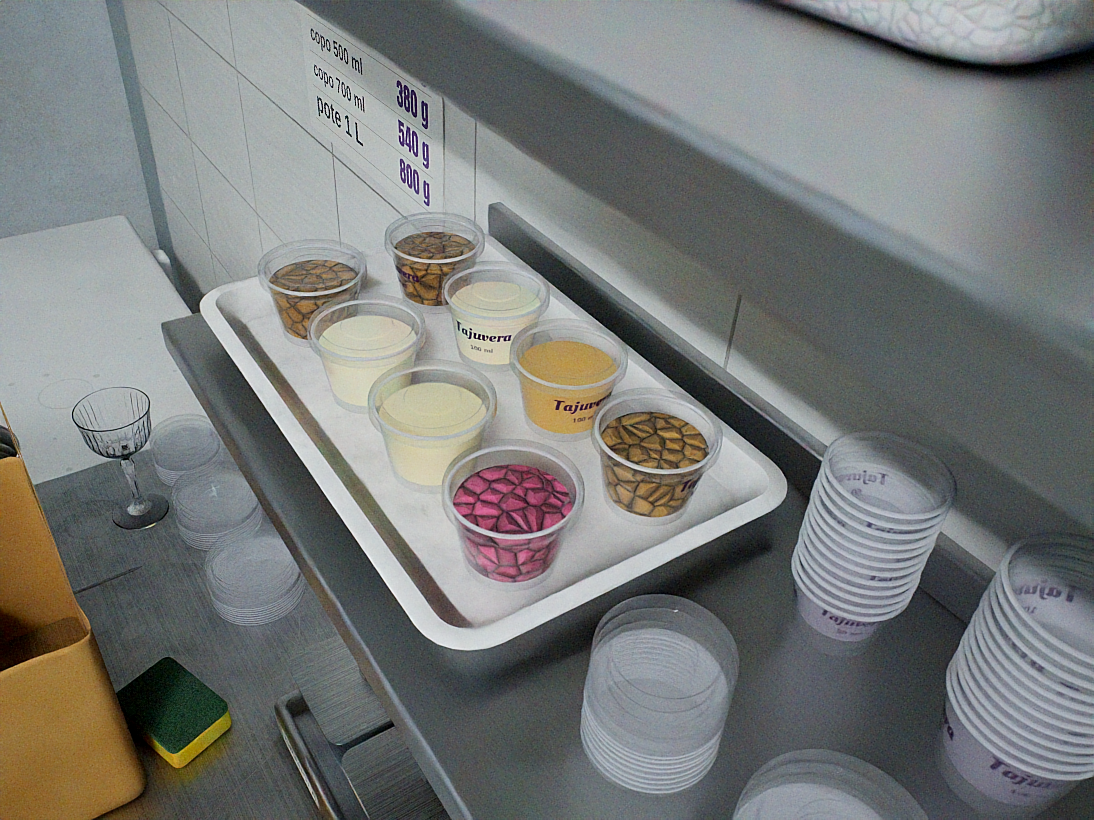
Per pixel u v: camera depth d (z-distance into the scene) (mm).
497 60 181
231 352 568
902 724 413
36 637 975
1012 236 119
